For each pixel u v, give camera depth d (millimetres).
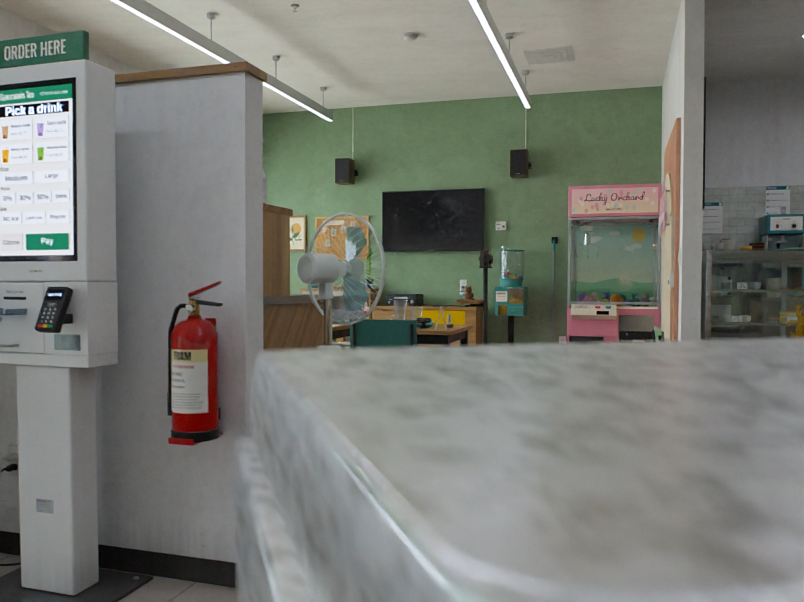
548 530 173
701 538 167
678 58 5022
